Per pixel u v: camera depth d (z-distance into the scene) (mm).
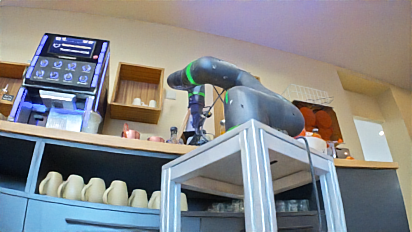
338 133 2470
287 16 2452
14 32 2005
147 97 2048
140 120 1912
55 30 2142
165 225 665
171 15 2447
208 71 1150
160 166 1157
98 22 2324
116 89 1878
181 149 1092
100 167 1175
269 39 2724
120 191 977
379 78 3246
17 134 930
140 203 1065
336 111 2624
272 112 826
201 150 651
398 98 3220
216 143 615
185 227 954
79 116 1351
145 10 2381
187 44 2481
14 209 792
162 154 1079
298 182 787
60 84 1236
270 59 2716
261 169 499
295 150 621
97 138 1011
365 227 1162
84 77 1289
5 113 1592
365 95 3465
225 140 600
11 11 2111
